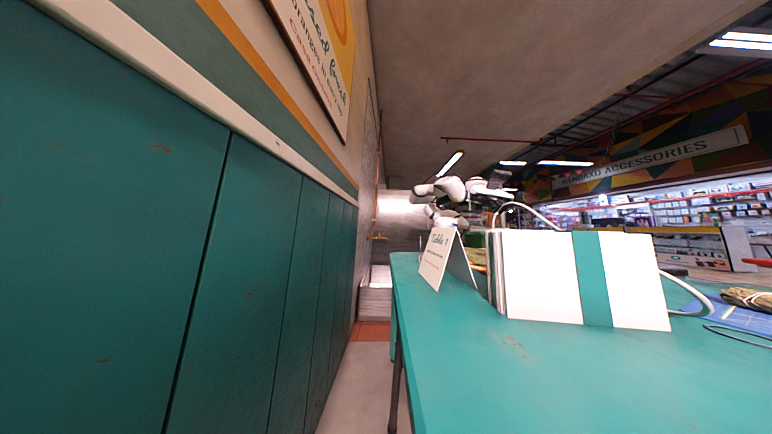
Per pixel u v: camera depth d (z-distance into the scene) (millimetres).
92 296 101
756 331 138
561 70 1303
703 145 2734
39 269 85
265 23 235
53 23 86
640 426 70
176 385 144
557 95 1542
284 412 305
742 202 3406
